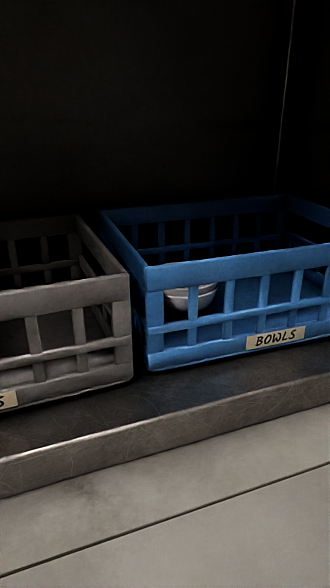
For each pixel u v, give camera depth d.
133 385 0.591
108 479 0.522
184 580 0.415
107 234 0.729
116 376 0.567
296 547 0.444
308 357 0.649
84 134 0.865
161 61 0.860
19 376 0.584
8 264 0.916
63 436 0.505
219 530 0.461
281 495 0.500
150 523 0.470
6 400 0.520
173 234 1.028
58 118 0.836
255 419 0.598
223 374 0.612
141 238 1.003
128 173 0.929
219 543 0.448
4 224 0.717
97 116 0.860
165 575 0.419
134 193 0.952
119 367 0.563
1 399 0.517
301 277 0.614
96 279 0.500
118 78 0.845
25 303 0.479
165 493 0.504
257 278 0.877
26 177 0.860
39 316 0.737
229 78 0.922
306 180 0.986
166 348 0.645
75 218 0.748
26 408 0.550
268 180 1.016
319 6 0.865
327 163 0.915
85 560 0.433
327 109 0.890
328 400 0.639
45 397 0.539
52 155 0.860
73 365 0.607
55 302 0.492
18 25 0.753
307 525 0.466
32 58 0.780
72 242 0.775
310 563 0.429
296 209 0.866
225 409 0.568
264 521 0.471
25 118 0.816
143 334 0.595
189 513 0.480
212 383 0.594
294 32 0.867
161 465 0.541
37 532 0.460
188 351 0.602
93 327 0.702
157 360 0.591
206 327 0.700
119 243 0.648
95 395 0.573
